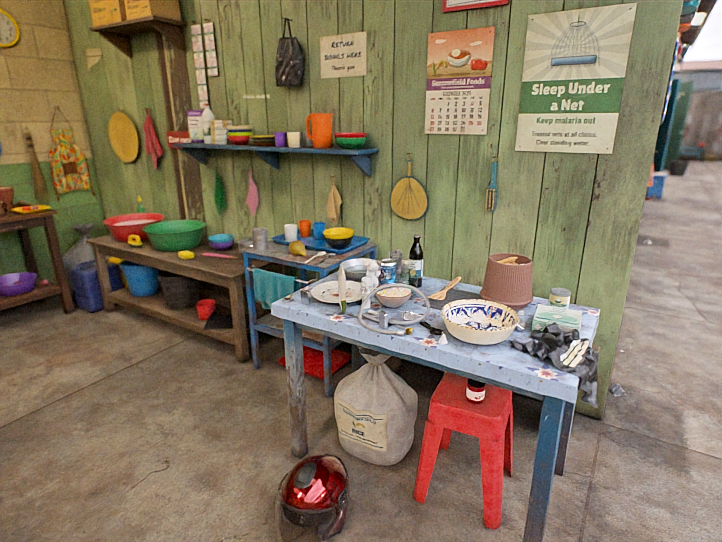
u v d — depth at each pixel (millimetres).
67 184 3812
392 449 1905
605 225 1977
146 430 2173
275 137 2570
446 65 2146
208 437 2123
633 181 1877
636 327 3205
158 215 3499
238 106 2921
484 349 1403
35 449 2051
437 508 1732
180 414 2289
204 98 3036
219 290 3547
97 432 2161
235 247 3112
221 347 2955
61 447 2063
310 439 2106
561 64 1895
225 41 2831
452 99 2175
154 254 2962
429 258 2483
